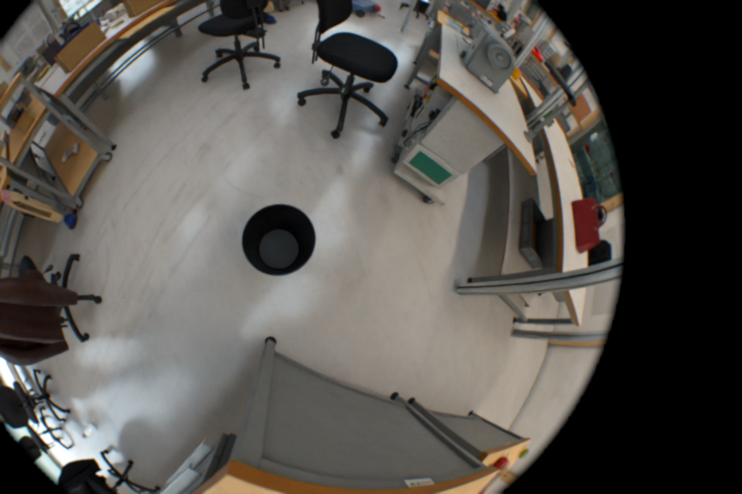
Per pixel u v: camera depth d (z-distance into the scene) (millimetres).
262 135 1271
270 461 213
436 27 739
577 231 335
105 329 992
